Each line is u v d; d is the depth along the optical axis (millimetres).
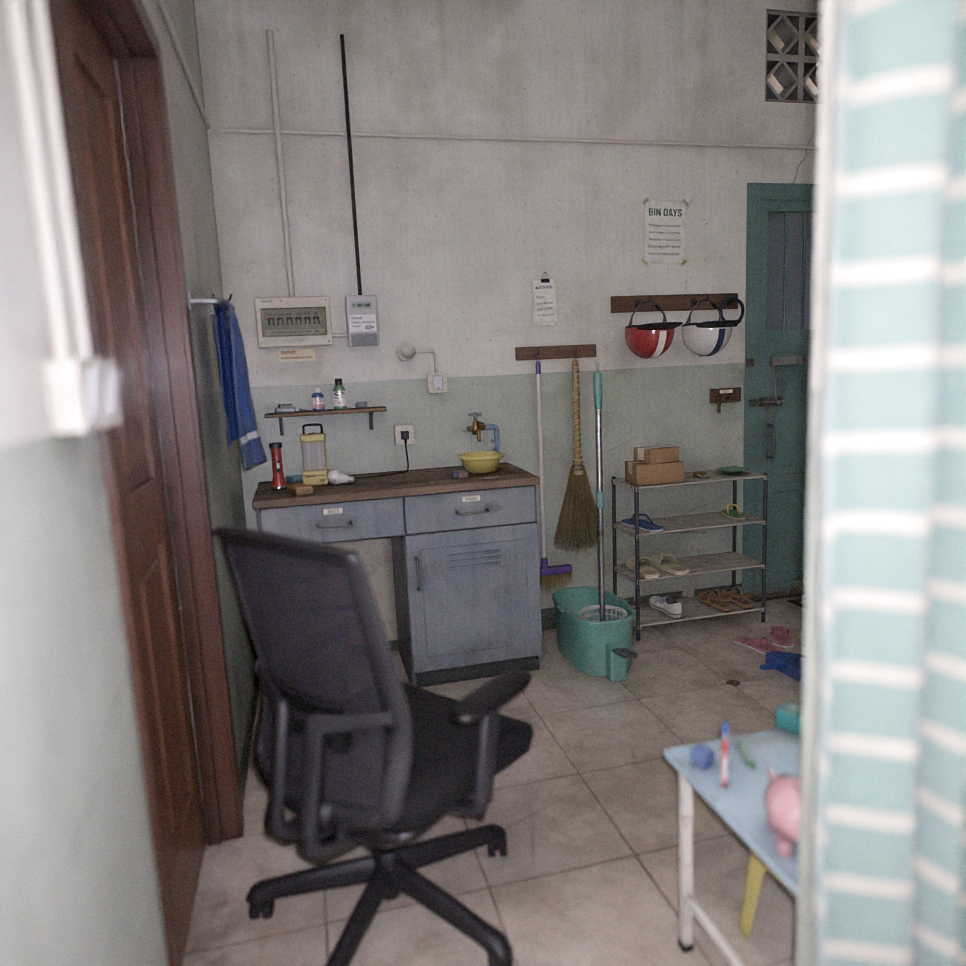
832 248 749
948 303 807
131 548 1459
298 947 1640
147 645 1526
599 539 2961
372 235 3040
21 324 751
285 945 1647
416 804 1410
